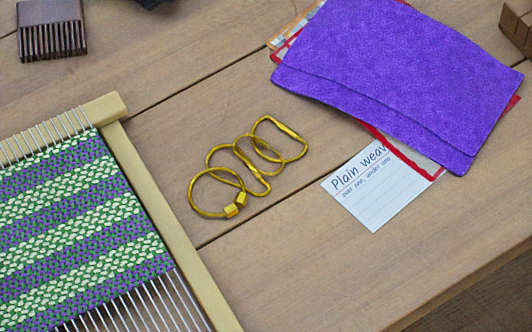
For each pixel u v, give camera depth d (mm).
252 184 1173
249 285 1115
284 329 1091
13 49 1266
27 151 1162
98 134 1168
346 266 1124
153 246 1101
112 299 1110
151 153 1194
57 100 1230
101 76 1246
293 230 1145
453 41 1228
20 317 1065
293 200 1163
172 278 1120
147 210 1142
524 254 1955
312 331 1089
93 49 1265
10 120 1218
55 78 1245
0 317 1065
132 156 1174
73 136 1178
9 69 1252
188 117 1217
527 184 1169
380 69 1211
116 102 1191
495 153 1188
